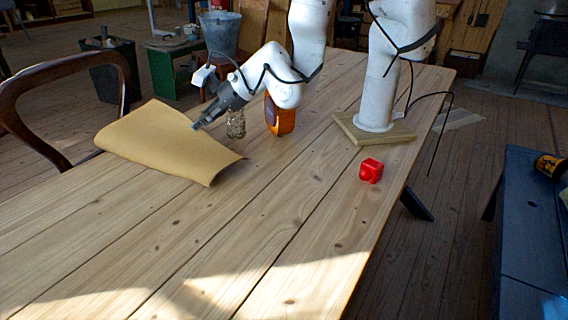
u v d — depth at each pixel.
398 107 1.230
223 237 0.666
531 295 0.940
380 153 0.956
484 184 2.155
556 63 3.610
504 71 3.873
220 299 0.552
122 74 1.239
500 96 3.454
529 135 2.752
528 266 1.025
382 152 0.961
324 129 1.064
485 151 2.506
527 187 1.367
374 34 0.912
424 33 0.817
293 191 0.796
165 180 0.812
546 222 1.195
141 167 0.852
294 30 0.725
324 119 1.123
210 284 0.575
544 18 3.080
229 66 2.590
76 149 2.306
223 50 2.623
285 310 0.540
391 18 0.826
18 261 0.599
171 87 2.971
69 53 4.072
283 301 0.554
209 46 2.631
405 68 1.621
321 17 0.677
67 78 3.391
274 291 0.569
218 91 0.791
